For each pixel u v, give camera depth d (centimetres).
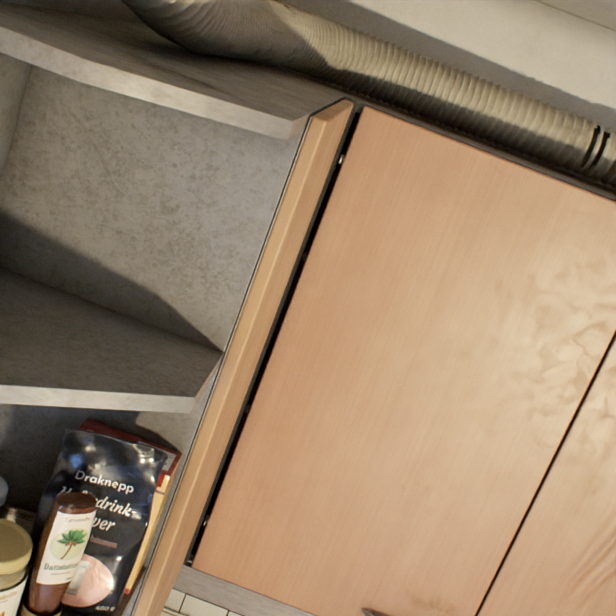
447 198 136.2
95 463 89.7
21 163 92.6
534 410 143.6
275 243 92.1
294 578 156.3
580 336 139.7
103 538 90.7
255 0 114.7
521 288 138.6
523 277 138.2
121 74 65.9
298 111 85.0
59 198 93.1
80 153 91.6
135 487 91.1
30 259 95.2
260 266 92.9
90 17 101.4
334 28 142.5
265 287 93.5
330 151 116.8
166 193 91.8
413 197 136.7
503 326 140.5
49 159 92.1
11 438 101.1
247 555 156.1
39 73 89.9
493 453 146.3
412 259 139.2
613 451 144.0
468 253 138.1
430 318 141.4
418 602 155.0
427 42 161.4
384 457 148.5
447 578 153.2
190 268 93.6
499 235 136.8
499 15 158.9
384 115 134.0
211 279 93.7
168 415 98.3
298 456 150.1
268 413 148.6
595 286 137.4
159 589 111.0
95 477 90.2
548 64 160.2
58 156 91.9
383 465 148.9
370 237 139.0
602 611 151.6
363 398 146.1
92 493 90.9
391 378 144.7
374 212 137.9
